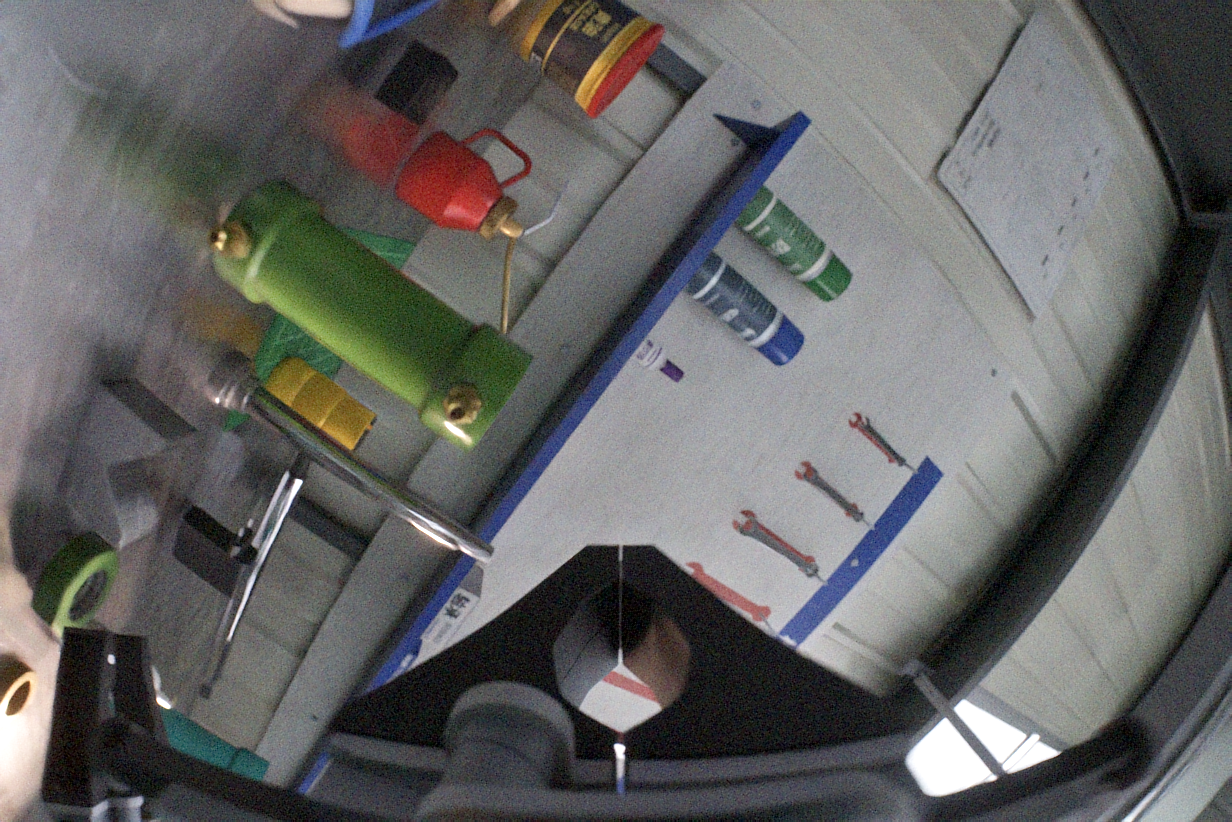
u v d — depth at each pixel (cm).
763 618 87.5
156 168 15.2
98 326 16.8
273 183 24.5
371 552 76.6
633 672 11.4
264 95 18.9
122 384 20.5
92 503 18.8
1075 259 84.5
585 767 5.6
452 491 75.5
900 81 69.2
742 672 7.6
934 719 93.2
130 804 11.7
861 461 83.3
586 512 79.1
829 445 81.5
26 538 16.1
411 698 6.8
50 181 10.0
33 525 16.5
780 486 82.3
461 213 45.2
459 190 43.6
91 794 10.0
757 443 79.6
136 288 18.4
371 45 23.9
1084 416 96.4
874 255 73.7
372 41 23.6
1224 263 86.1
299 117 23.0
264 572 80.5
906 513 88.0
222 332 30.1
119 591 30.4
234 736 90.4
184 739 35.0
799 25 66.6
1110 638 131.8
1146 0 53.4
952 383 81.9
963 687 91.5
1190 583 141.4
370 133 32.2
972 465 93.8
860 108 71.4
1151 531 115.6
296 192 25.5
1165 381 79.0
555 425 64.6
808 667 7.5
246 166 21.5
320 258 25.1
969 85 71.8
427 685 7.1
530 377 72.4
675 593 10.6
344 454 36.3
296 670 87.1
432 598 67.9
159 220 17.4
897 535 89.1
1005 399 84.8
